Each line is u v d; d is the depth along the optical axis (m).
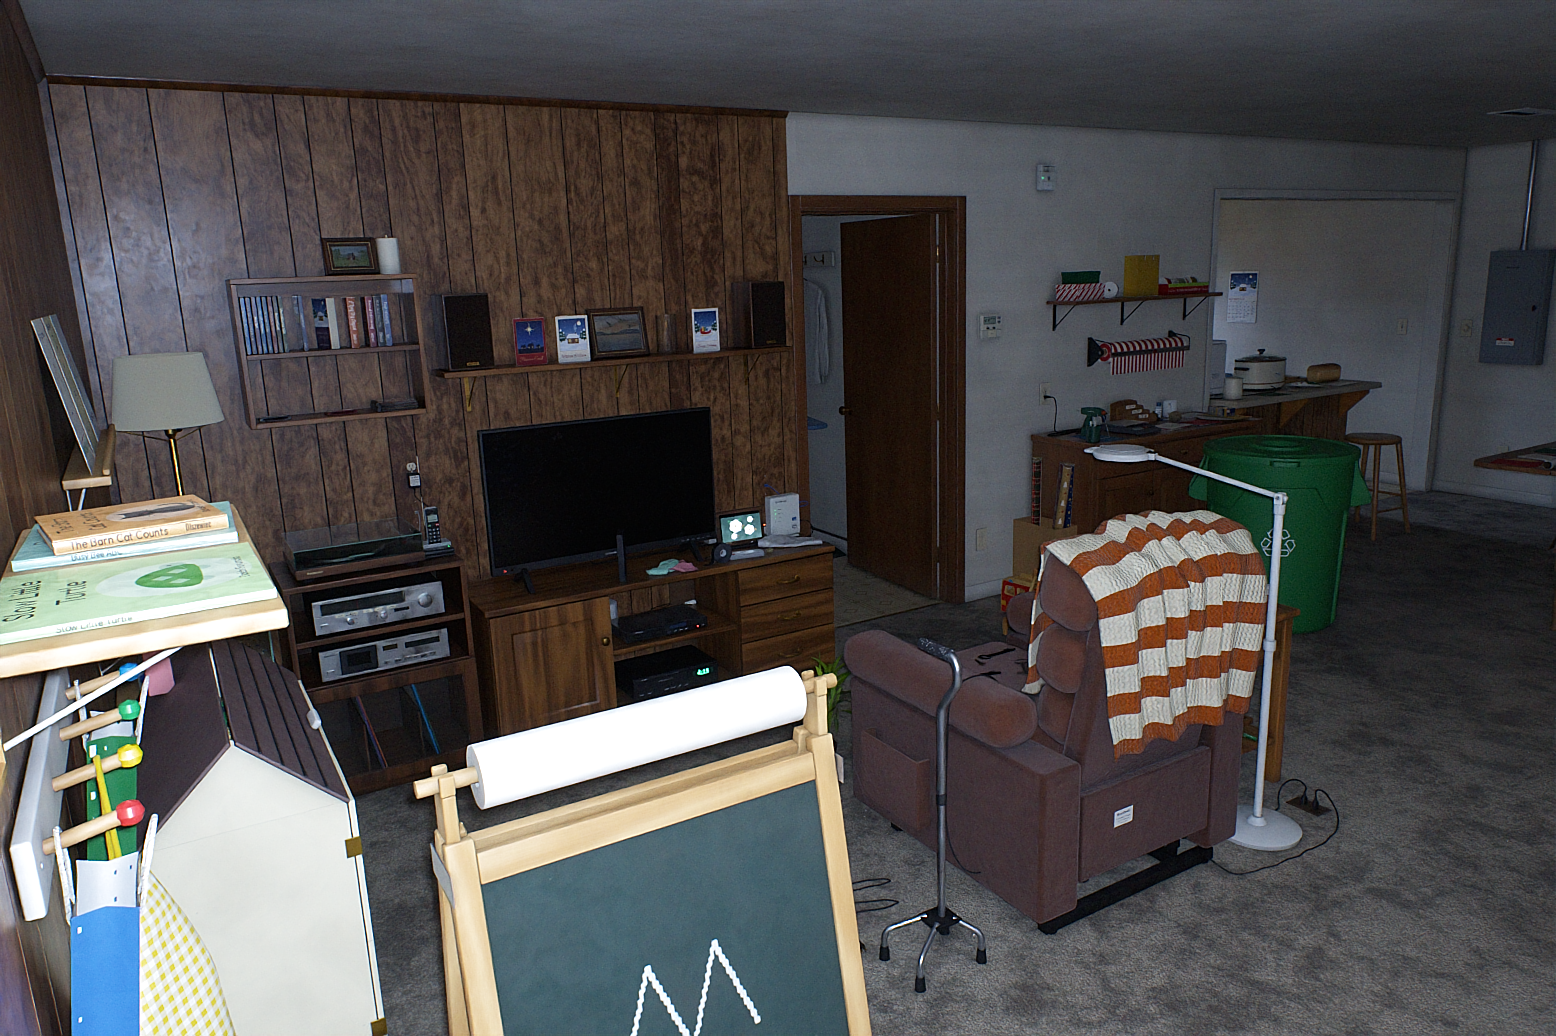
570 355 4.204
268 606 0.908
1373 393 8.251
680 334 4.579
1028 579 5.410
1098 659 2.665
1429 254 7.748
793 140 4.703
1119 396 6.055
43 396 1.822
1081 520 5.529
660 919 1.425
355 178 3.818
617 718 1.383
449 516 4.204
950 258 5.298
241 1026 1.538
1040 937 2.851
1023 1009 2.579
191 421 3.352
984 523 5.690
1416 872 3.086
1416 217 7.788
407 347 3.828
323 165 3.758
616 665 4.439
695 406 4.677
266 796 1.501
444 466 4.160
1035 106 4.762
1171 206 6.004
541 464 4.084
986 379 5.521
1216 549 2.759
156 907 1.110
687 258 4.535
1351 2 2.973
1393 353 8.075
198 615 0.890
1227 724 3.047
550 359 4.304
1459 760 3.751
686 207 4.492
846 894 1.566
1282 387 6.927
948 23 3.064
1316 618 5.047
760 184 4.651
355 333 3.762
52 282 2.518
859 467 6.245
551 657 4.014
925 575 5.791
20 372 1.535
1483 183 7.374
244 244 3.676
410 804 3.701
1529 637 4.901
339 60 3.272
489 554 4.058
